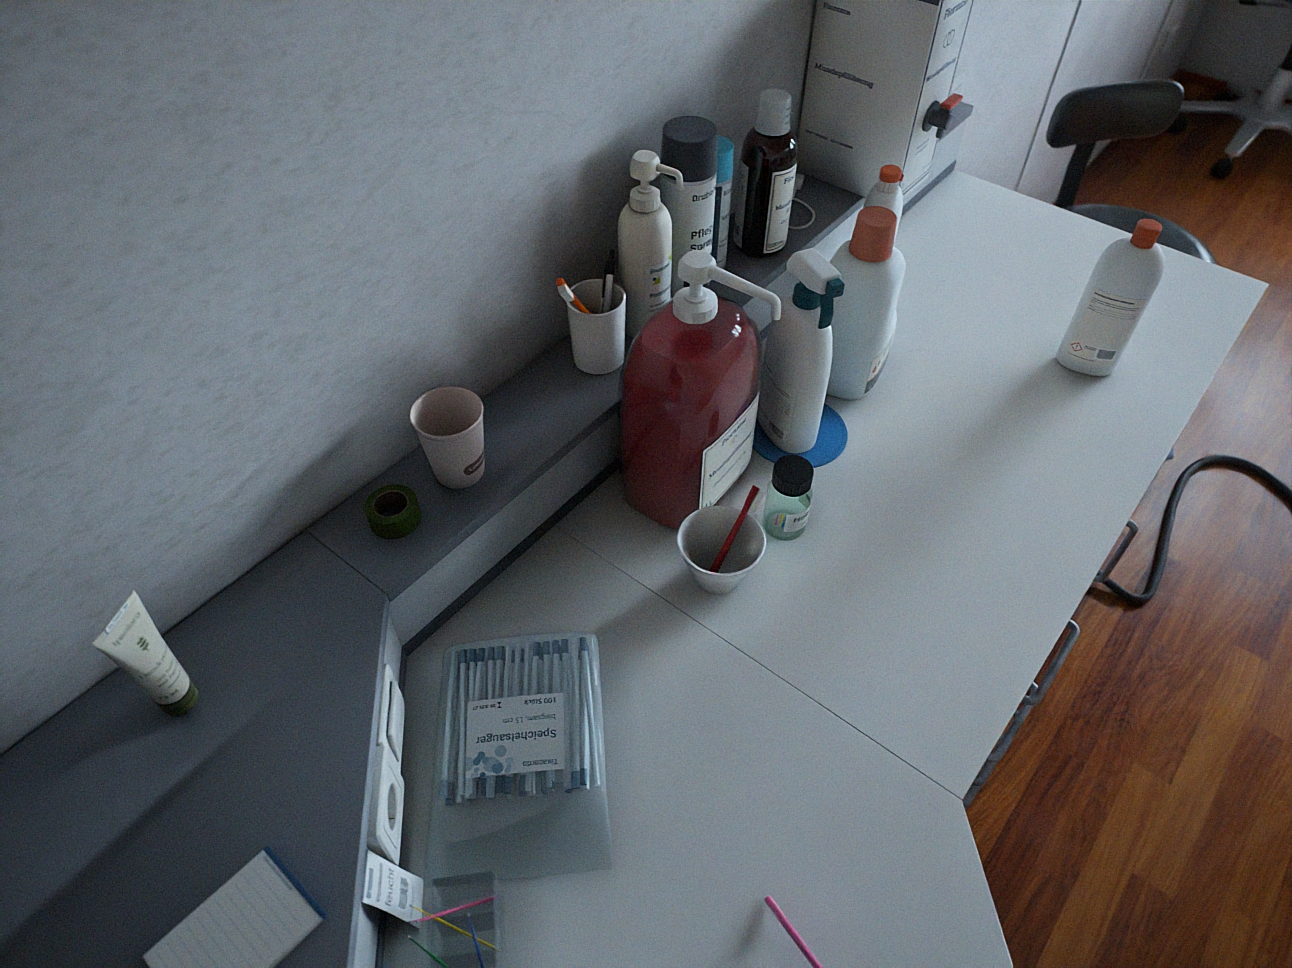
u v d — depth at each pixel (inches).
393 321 35.11
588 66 36.82
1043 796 66.34
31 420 25.83
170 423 29.47
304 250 30.32
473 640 38.73
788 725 36.20
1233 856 63.56
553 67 35.31
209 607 34.19
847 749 35.55
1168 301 54.15
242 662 32.65
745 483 44.60
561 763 33.47
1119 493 44.24
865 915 31.54
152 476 29.90
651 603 39.99
